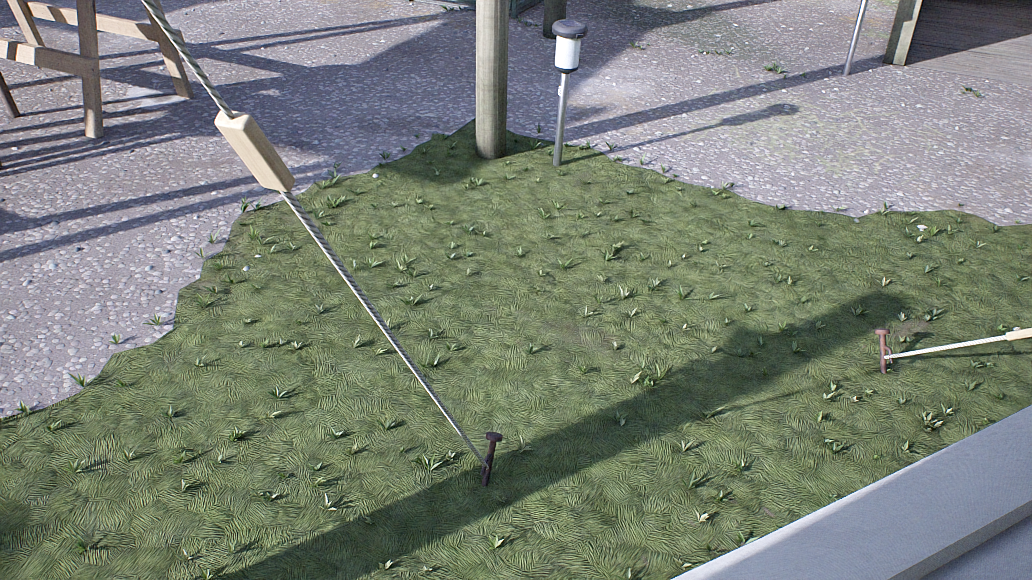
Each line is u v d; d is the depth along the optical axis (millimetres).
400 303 1626
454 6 3406
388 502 1205
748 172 2172
